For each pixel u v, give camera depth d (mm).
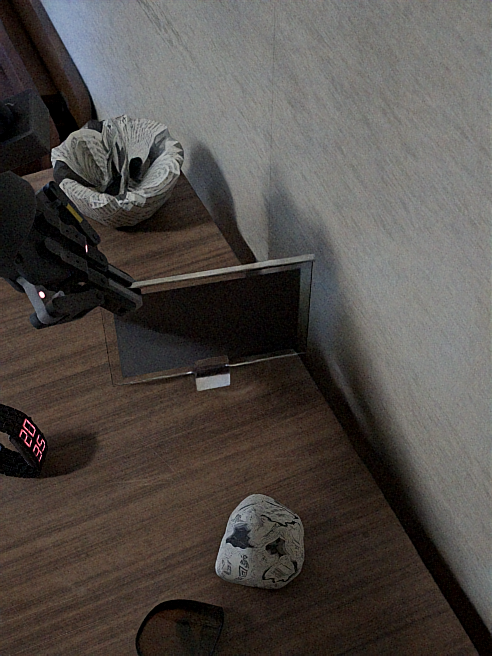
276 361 952
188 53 1059
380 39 677
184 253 1035
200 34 1005
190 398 926
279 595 810
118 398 926
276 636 789
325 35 751
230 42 936
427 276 724
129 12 1214
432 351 755
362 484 872
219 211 1137
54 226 773
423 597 810
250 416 914
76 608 803
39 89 1613
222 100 1008
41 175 1105
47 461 885
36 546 835
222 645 785
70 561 827
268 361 952
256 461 886
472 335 691
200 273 838
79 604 805
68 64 1584
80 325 977
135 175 1082
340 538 841
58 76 1606
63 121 1616
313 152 841
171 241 1046
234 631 792
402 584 816
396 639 788
